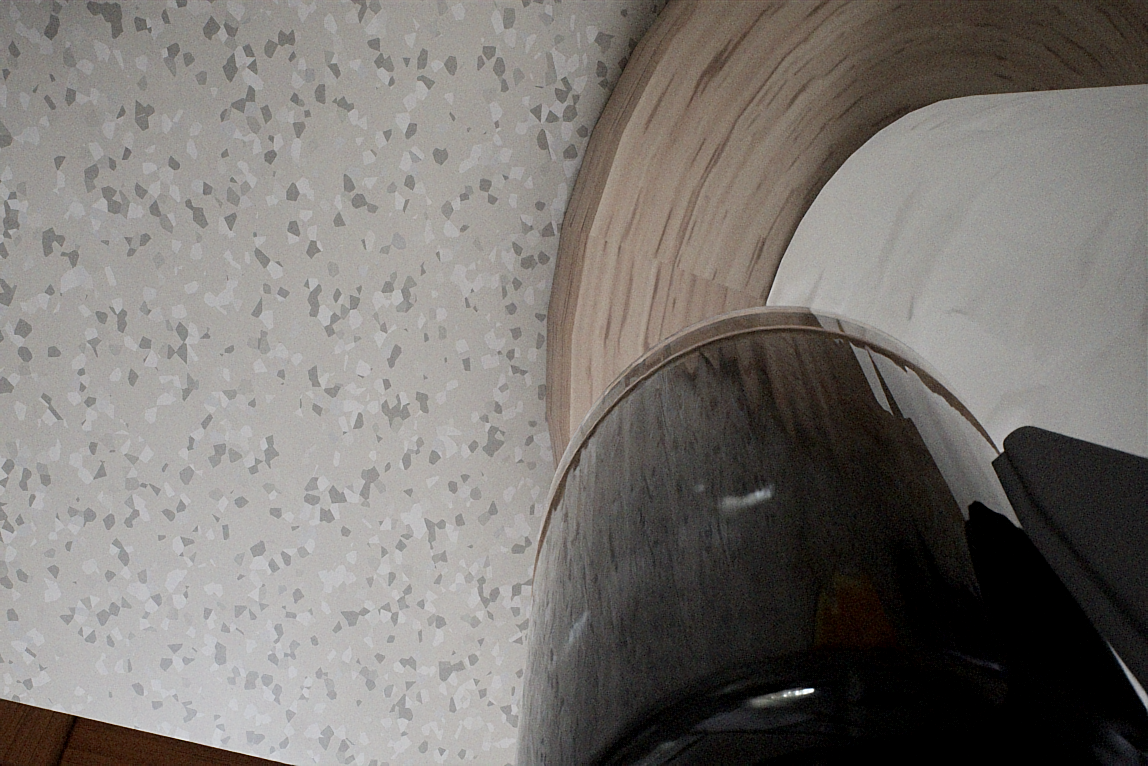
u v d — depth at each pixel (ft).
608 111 0.588
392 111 0.585
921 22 0.552
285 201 0.589
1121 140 0.383
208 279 0.594
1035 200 0.398
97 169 0.569
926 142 0.503
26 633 0.633
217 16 0.558
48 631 0.635
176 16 0.555
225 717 0.669
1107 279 0.344
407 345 0.622
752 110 0.551
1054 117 0.436
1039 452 0.173
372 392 0.626
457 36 0.580
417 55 0.579
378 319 0.615
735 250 0.570
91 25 0.550
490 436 0.646
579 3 0.585
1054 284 0.366
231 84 0.568
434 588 0.667
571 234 0.591
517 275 0.621
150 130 0.568
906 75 0.559
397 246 0.605
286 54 0.568
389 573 0.660
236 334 0.605
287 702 0.673
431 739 0.696
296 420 0.624
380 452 0.637
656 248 0.563
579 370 0.575
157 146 0.571
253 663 0.662
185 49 0.560
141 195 0.576
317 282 0.604
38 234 0.573
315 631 0.662
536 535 0.668
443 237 0.608
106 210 0.576
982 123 0.479
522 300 0.626
